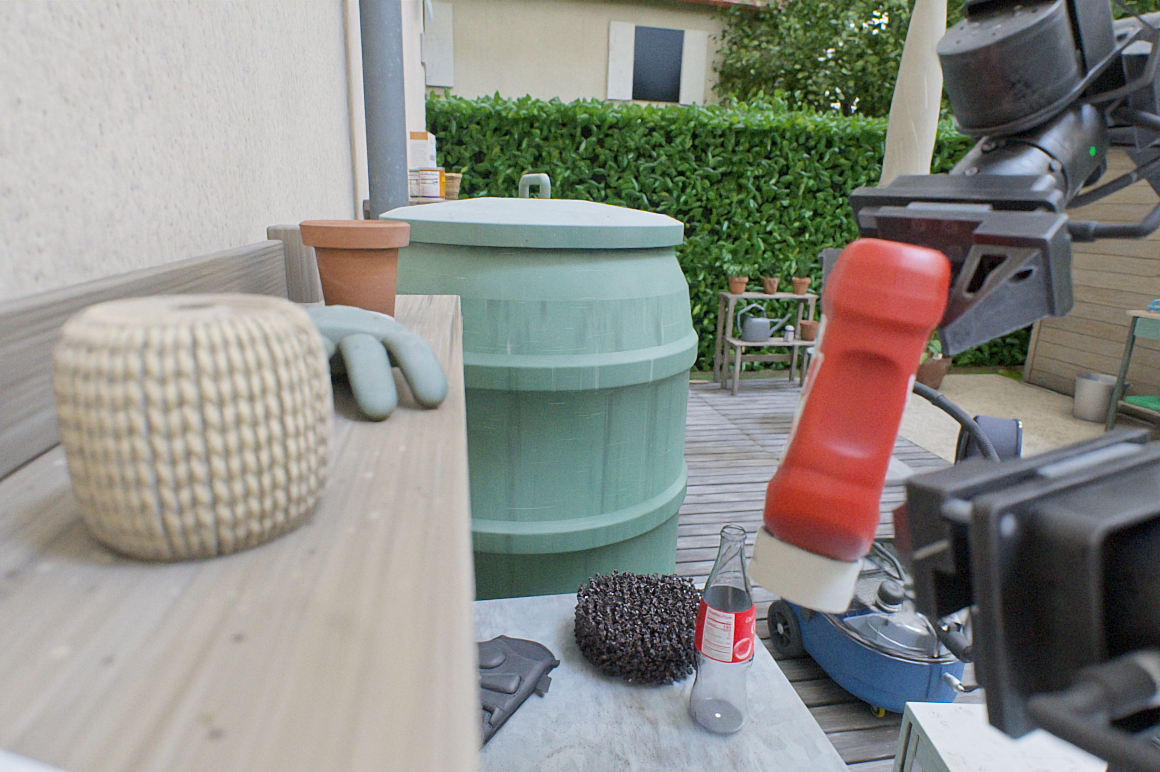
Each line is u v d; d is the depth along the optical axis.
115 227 0.406
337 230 0.522
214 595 0.180
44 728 0.134
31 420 0.261
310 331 0.212
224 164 0.601
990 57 0.325
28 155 0.325
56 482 0.246
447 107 4.747
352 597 0.181
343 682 0.149
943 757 0.806
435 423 0.322
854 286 0.284
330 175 1.109
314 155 0.986
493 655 0.724
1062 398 5.151
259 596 0.180
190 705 0.141
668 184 5.180
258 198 0.702
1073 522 0.170
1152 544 0.171
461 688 0.149
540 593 0.960
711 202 5.324
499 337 0.864
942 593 0.206
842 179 5.420
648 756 0.630
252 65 0.690
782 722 0.676
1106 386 4.489
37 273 0.330
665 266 0.979
